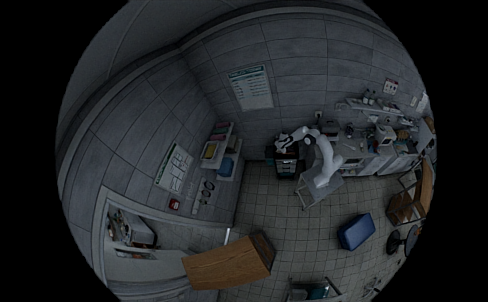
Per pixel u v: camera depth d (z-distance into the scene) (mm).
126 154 504
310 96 1097
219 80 1152
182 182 1000
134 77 445
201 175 1293
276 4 355
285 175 2076
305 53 709
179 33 512
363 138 1101
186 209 1015
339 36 411
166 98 807
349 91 839
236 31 649
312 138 851
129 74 395
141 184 605
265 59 871
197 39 693
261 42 723
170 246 1902
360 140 1126
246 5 395
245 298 950
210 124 1475
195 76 1114
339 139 1278
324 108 1165
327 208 1545
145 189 632
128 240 1293
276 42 695
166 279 545
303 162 2196
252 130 1807
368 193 1282
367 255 645
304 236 1436
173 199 883
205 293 827
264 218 1851
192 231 2050
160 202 745
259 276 670
